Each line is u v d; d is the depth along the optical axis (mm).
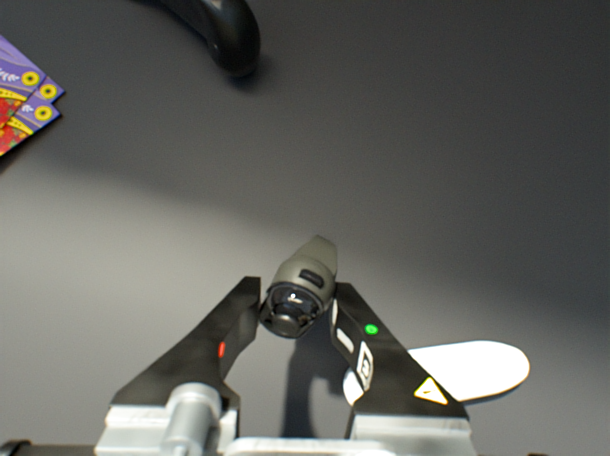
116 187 276
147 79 290
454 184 283
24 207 272
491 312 268
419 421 123
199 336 145
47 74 289
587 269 275
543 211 281
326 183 280
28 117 276
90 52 292
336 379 259
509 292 271
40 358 256
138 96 288
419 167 284
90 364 257
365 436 118
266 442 99
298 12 302
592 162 288
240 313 160
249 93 290
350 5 304
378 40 300
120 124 284
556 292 272
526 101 295
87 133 282
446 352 246
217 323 153
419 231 276
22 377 254
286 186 279
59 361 256
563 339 267
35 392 253
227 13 225
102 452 107
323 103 290
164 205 275
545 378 262
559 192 284
